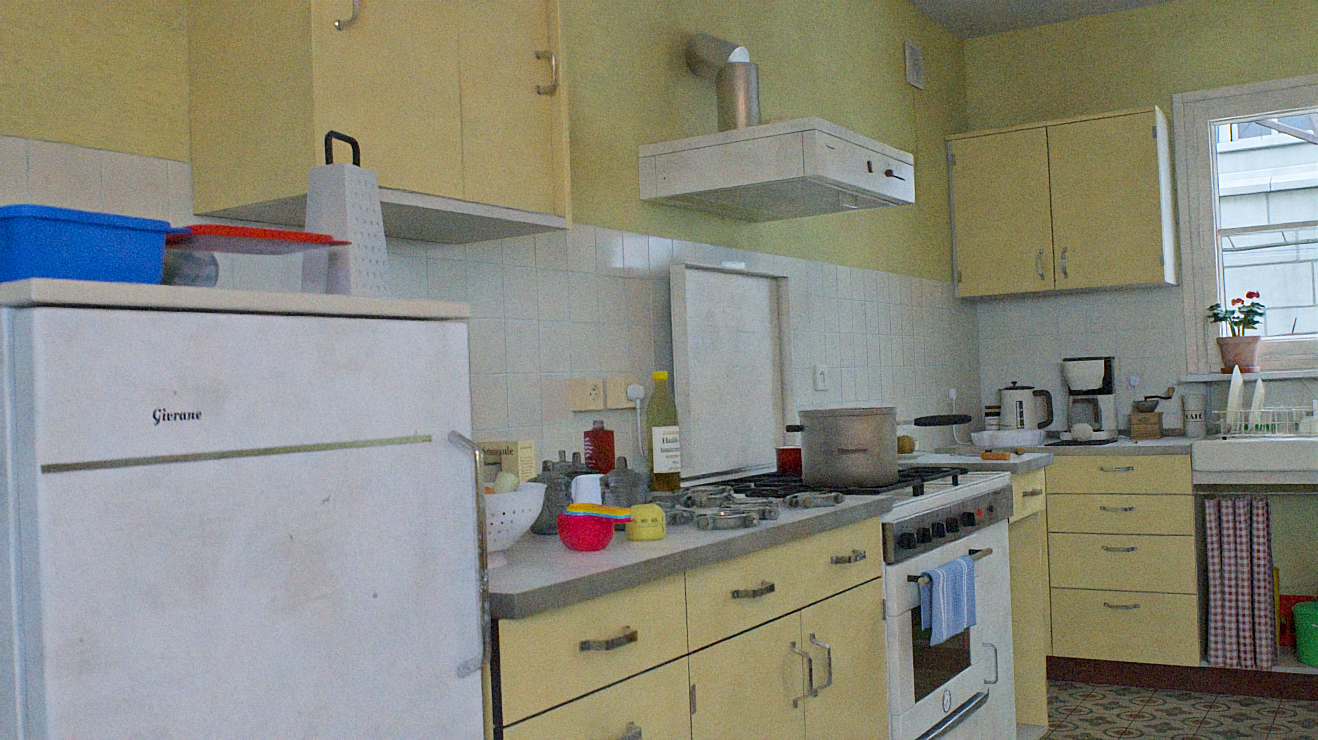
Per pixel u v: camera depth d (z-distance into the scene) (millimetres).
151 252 1184
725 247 3235
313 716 1229
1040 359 4910
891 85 4334
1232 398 4075
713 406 2987
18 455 1015
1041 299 4907
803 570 2230
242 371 1176
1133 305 4712
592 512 1822
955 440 4737
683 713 1854
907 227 4398
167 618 1092
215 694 1131
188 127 1826
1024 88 4938
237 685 1153
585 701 1644
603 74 2782
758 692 2061
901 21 4455
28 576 1008
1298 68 4388
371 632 1303
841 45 3966
